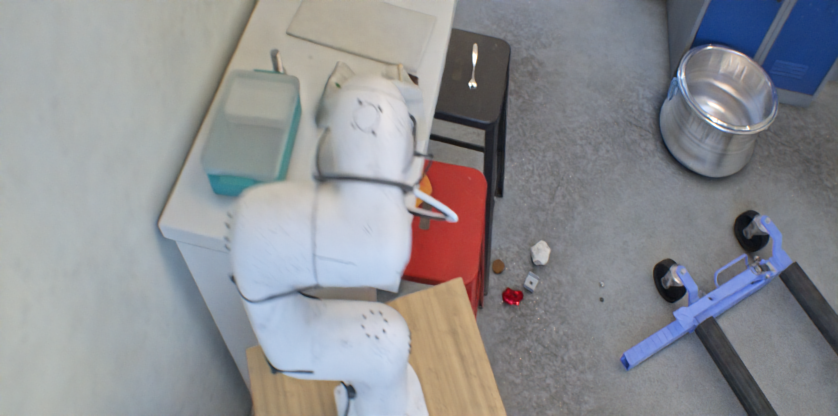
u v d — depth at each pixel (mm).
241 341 1347
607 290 2058
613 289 2061
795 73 2383
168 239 1119
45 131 763
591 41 2649
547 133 2385
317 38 1268
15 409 780
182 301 1211
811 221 2226
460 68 1625
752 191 2284
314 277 544
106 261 934
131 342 1040
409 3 1337
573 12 2738
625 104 2476
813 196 2283
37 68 734
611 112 2451
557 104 2462
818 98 2535
